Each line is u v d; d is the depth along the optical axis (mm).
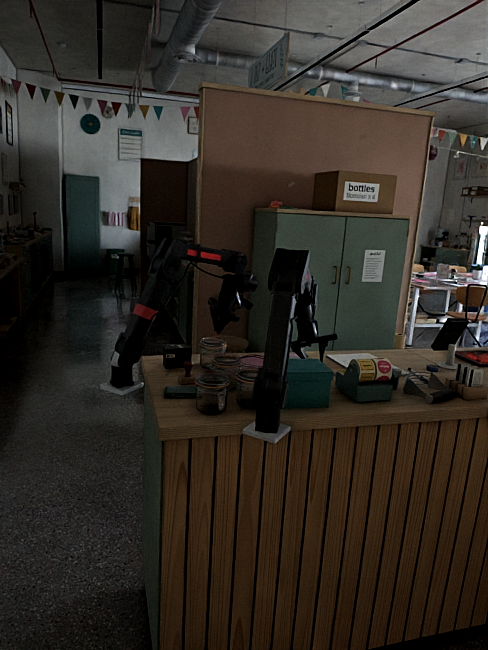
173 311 5974
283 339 1164
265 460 1305
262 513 1340
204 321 3295
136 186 10259
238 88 2992
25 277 5993
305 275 1203
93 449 2914
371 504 1435
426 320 5719
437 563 1568
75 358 4581
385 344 3198
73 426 3197
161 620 1336
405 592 1560
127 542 2130
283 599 1432
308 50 6788
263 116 3082
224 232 3188
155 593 1397
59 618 1714
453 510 1531
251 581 1385
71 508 2344
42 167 8976
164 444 1224
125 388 1392
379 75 7558
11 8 5836
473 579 1632
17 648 1591
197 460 1250
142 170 7863
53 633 1652
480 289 5180
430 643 1695
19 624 1680
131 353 1381
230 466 1280
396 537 1492
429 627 1631
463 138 8589
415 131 3379
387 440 1396
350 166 3313
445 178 12148
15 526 2189
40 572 1925
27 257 6166
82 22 6168
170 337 5500
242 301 1591
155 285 1393
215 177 3091
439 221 12389
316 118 3175
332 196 2966
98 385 3934
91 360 4548
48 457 2797
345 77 7391
